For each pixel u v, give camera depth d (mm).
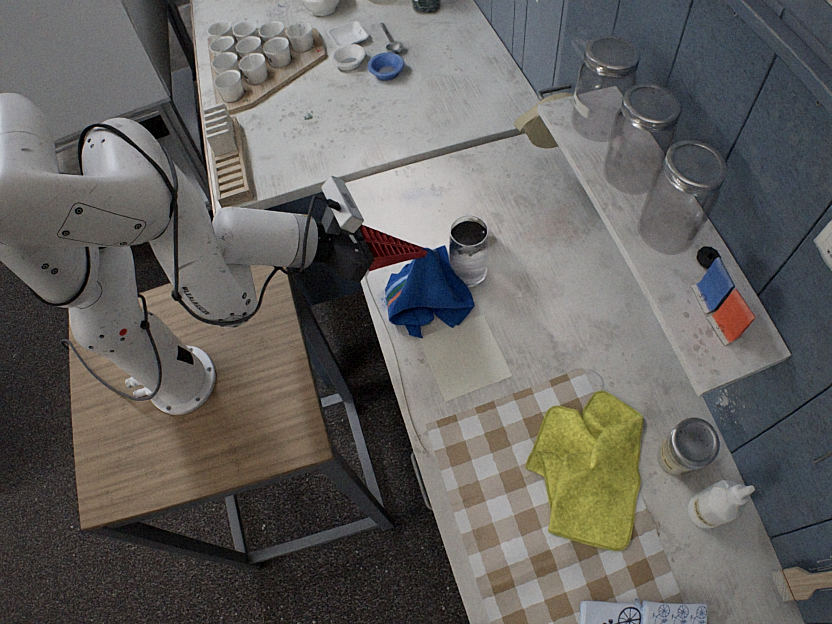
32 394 1991
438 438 935
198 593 1652
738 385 817
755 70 581
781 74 544
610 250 1081
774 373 720
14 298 2200
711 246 739
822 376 623
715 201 746
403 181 1184
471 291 1057
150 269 2215
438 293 994
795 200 591
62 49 1351
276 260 782
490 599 814
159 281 2186
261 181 1209
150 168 542
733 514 753
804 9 493
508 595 816
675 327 700
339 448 1849
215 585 1663
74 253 627
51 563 1698
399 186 1179
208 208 2092
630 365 974
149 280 2192
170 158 596
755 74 584
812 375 641
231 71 1299
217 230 741
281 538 1725
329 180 815
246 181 1170
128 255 790
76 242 519
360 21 1450
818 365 626
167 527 1751
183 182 644
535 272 1068
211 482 907
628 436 892
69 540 1735
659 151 831
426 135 1240
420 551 1688
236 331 1032
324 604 1628
